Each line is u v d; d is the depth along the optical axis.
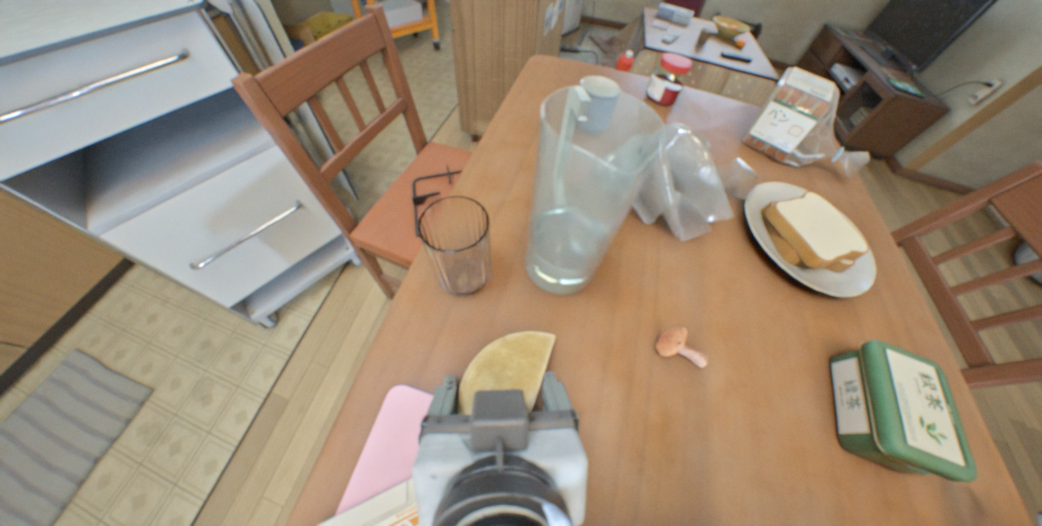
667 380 0.303
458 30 1.090
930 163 1.584
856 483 0.248
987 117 1.312
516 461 0.142
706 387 0.299
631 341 0.325
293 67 0.480
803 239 0.353
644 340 0.326
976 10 1.248
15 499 0.657
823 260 0.337
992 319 0.443
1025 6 1.169
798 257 0.363
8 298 0.748
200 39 0.447
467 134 1.610
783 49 2.346
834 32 1.990
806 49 2.286
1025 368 0.389
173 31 0.418
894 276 0.389
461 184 0.439
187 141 0.625
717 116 0.591
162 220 0.561
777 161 0.521
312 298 1.066
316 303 1.057
